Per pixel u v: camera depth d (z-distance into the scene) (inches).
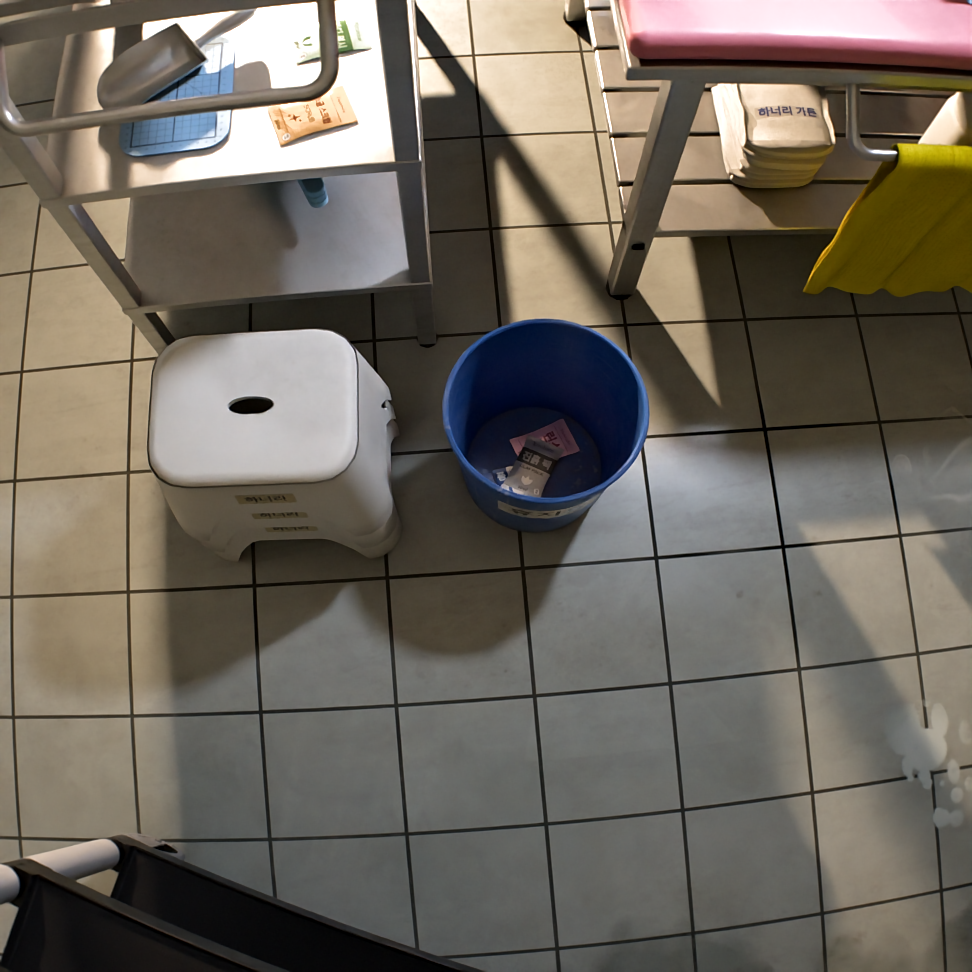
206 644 58.18
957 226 48.79
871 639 58.95
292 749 56.60
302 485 45.72
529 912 54.21
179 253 54.89
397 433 61.09
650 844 55.43
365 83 43.59
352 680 57.81
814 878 54.86
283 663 57.99
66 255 65.21
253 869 54.53
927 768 56.70
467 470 51.22
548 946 53.65
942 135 54.67
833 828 55.71
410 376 63.08
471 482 53.79
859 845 55.41
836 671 58.39
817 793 56.31
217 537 53.66
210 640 58.25
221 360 46.84
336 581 59.42
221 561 59.59
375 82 43.61
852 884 54.74
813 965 53.32
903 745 57.11
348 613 58.91
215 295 54.17
